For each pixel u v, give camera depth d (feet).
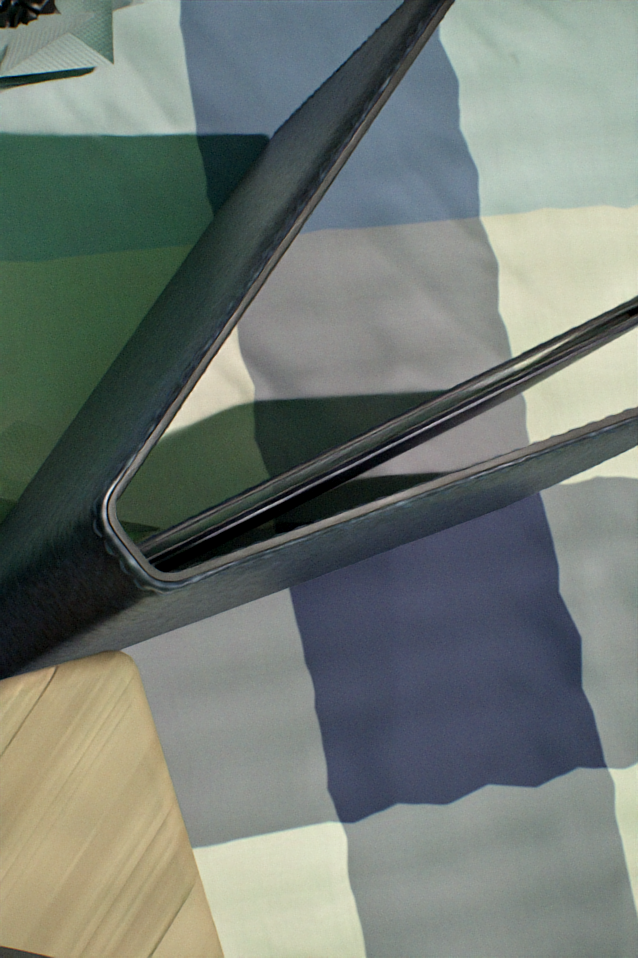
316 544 0.955
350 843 1.233
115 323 1.246
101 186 1.260
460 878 1.250
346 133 0.982
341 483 1.247
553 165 1.359
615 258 1.361
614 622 1.312
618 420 0.995
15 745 0.917
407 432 1.046
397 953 1.229
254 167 1.228
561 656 1.296
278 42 1.313
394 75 0.991
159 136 1.277
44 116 1.253
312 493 1.156
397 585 1.272
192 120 1.285
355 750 1.244
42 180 1.248
